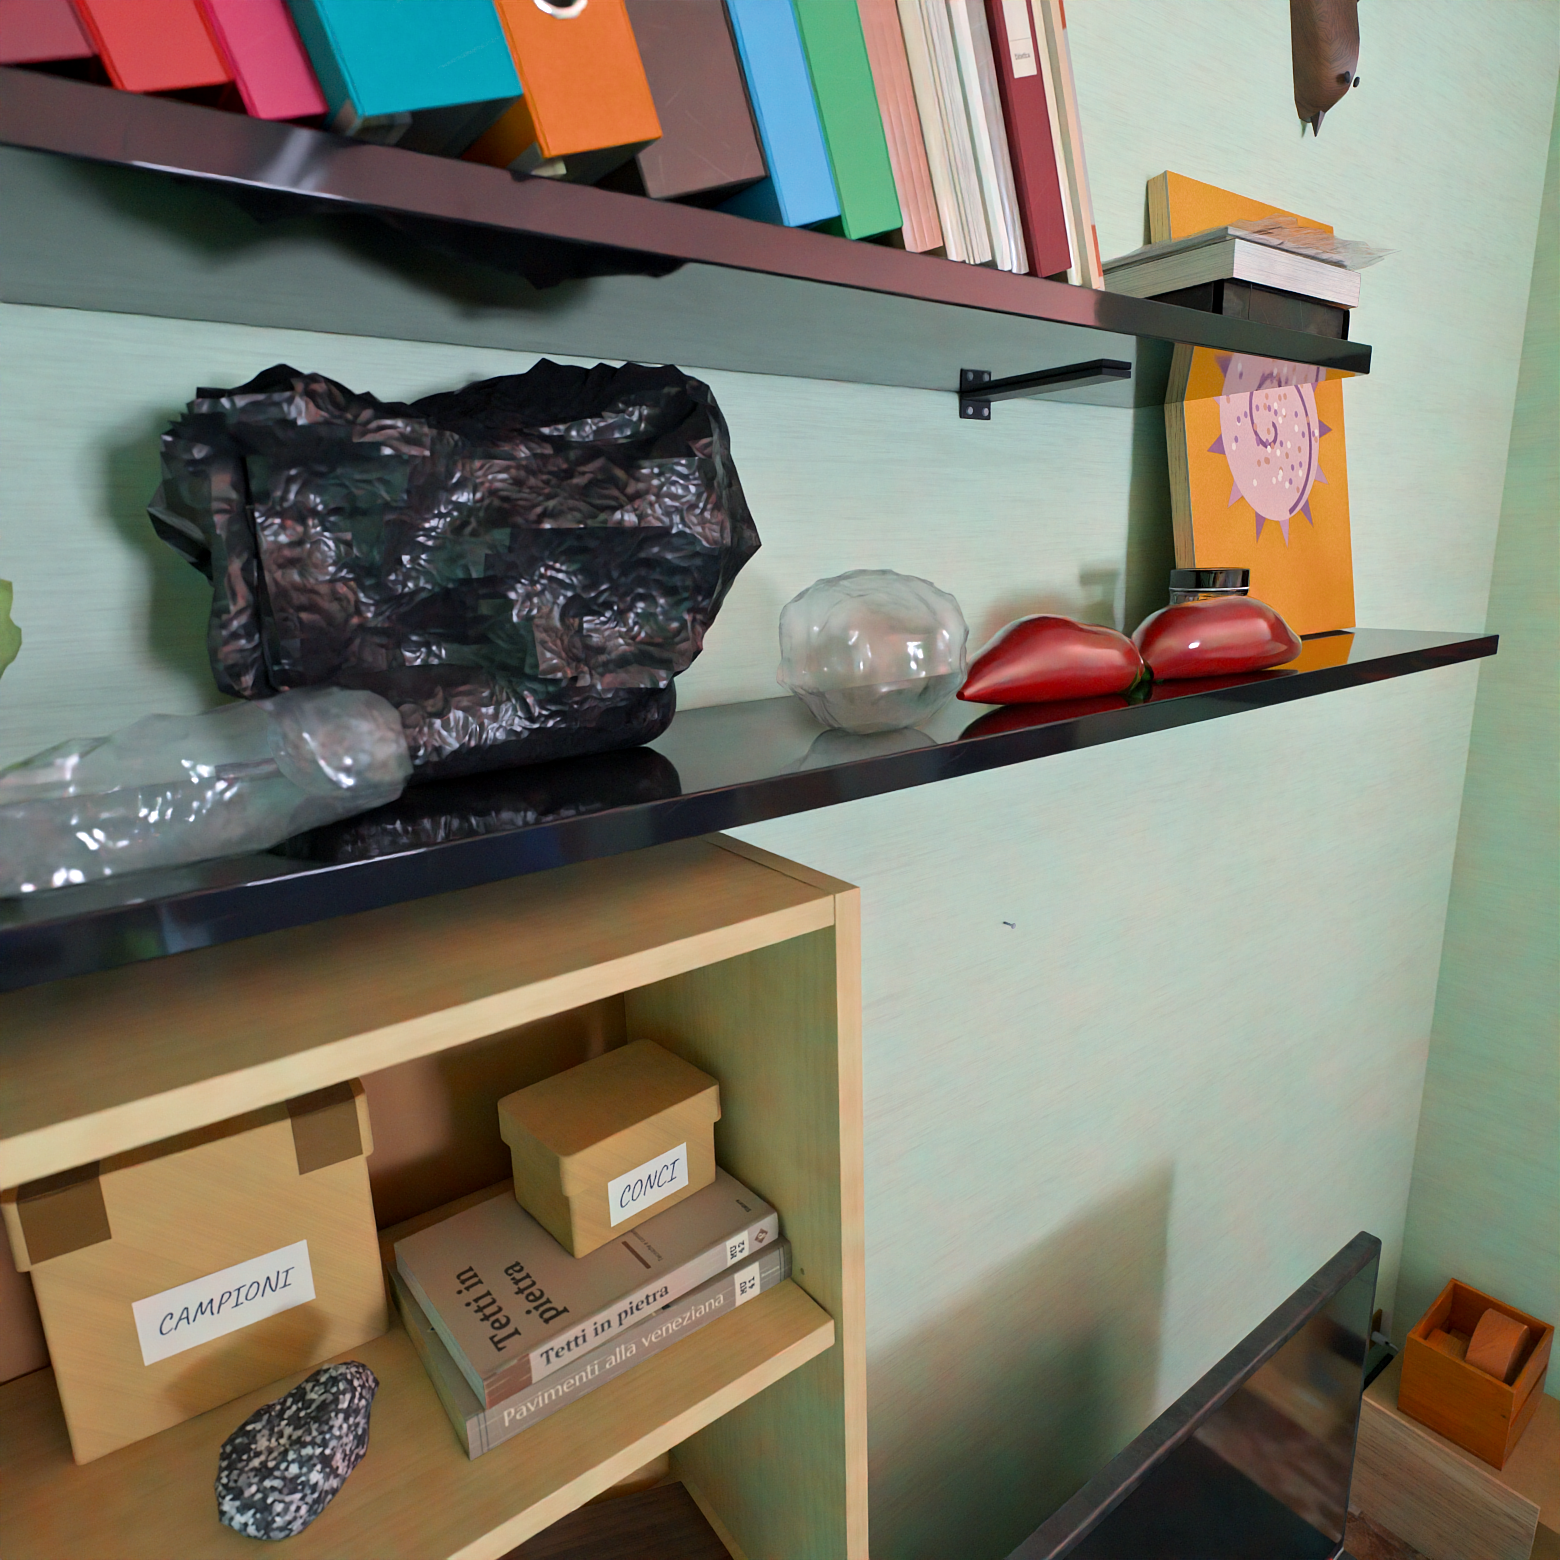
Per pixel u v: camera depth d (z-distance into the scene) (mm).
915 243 563
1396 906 1766
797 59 495
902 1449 1152
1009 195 599
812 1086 588
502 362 671
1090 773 1151
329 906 423
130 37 341
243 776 598
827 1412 635
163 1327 532
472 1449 517
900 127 543
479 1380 518
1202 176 1090
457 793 540
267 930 410
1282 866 1478
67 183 355
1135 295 828
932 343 688
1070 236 637
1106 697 798
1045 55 598
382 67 366
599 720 596
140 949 384
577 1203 591
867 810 946
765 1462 720
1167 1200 1438
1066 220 633
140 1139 355
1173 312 702
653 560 592
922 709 767
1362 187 1292
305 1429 497
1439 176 1411
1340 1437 1236
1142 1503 932
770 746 642
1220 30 1066
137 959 384
